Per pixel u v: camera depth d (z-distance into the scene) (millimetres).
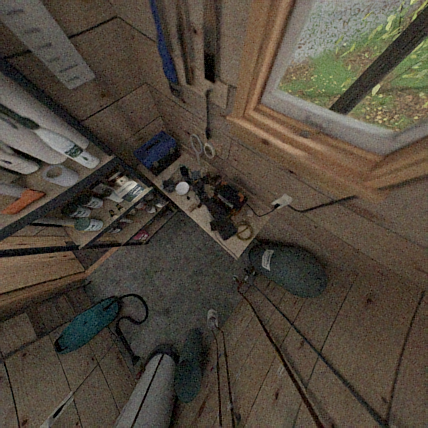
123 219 1170
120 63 628
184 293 1495
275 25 275
